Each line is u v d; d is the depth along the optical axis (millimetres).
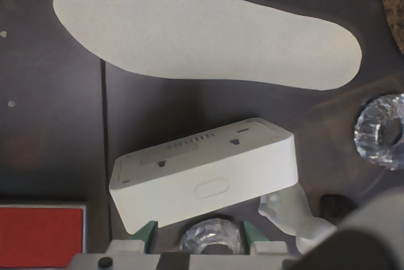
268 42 301
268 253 153
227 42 295
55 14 277
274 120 326
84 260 141
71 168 305
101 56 282
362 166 351
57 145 299
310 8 310
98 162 307
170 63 294
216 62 300
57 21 279
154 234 189
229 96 314
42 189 304
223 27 288
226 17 284
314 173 344
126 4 280
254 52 303
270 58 307
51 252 304
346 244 56
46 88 288
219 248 344
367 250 52
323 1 310
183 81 305
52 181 304
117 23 282
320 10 311
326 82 313
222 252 346
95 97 296
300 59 313
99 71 292
